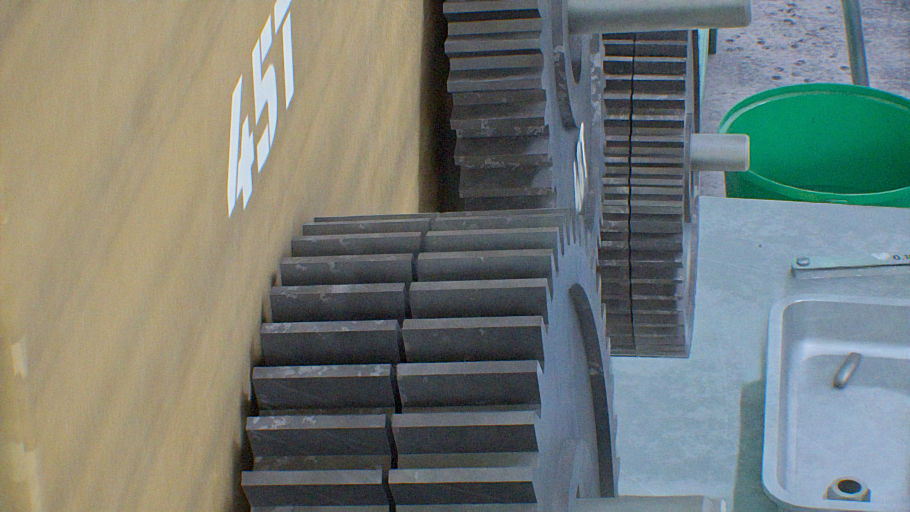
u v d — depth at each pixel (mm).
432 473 266
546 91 408
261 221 283
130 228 223
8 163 185
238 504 279
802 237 1455
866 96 2880
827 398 1303
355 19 340
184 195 244
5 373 191
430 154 426
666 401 1306
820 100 2890
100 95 210
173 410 244
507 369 270
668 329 764
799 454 1258
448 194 455
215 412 264
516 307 280
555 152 417
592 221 470
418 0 401
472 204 419
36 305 194
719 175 3236
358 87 346
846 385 1313
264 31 276
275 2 283
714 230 1463
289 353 280
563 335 308
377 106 364
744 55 3550
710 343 1355
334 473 268
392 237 293
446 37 439
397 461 275
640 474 1249
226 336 267
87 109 206
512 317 275
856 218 1474
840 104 2889
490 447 270
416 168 410
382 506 270
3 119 183
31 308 193
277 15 282
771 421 1235
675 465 1255
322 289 284
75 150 203
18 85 186
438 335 276
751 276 1417
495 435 268
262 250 284
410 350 278
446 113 445
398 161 389
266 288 288
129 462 227
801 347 1342
